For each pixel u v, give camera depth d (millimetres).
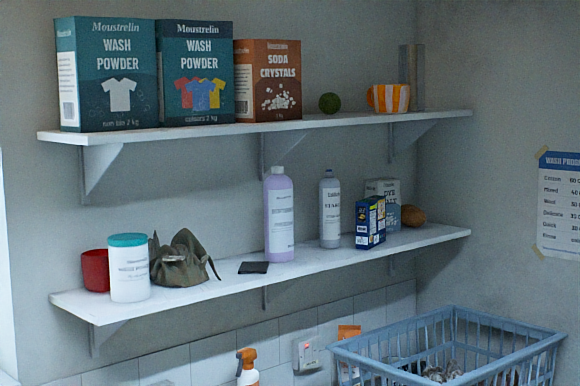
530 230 2206
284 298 2178
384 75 2360
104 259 1685
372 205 2079
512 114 2209
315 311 2253
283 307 2179
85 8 1702
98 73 1579
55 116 1681
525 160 2193
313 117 1995
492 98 2254
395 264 2441
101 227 1781
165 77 1673
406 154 2464
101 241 1784
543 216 2167
